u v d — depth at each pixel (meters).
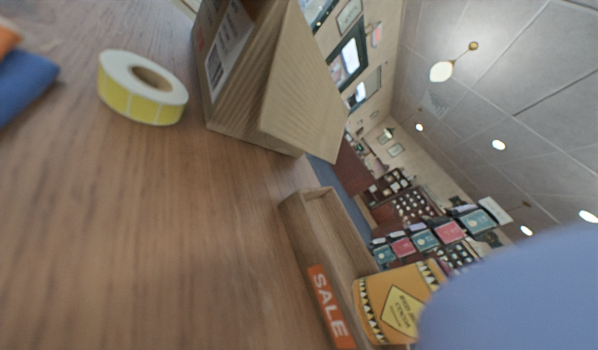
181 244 0.094
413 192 4.655
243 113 0.175
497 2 1.286
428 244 1.209
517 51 1.368
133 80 0.104
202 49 0.220
